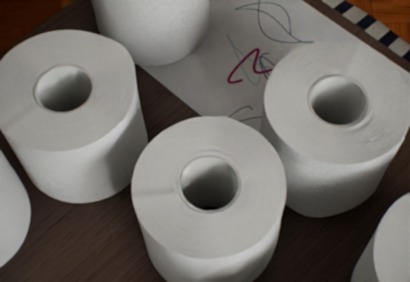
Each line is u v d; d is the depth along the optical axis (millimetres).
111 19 613
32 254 577
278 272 567
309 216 588
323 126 516
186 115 637
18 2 1244
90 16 692
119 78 538
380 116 518
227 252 471
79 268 571
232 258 475
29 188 605
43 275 569
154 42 628
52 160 523
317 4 695
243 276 529
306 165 516
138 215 484
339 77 536
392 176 606
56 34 558
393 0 1234
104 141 520
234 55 667
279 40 675
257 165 500
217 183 546
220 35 679
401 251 470
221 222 481
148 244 517
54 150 509
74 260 574
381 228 478
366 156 503
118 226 587
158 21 602
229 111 638
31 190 604
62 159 521
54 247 580
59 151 509
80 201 594
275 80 535
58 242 582
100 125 518
